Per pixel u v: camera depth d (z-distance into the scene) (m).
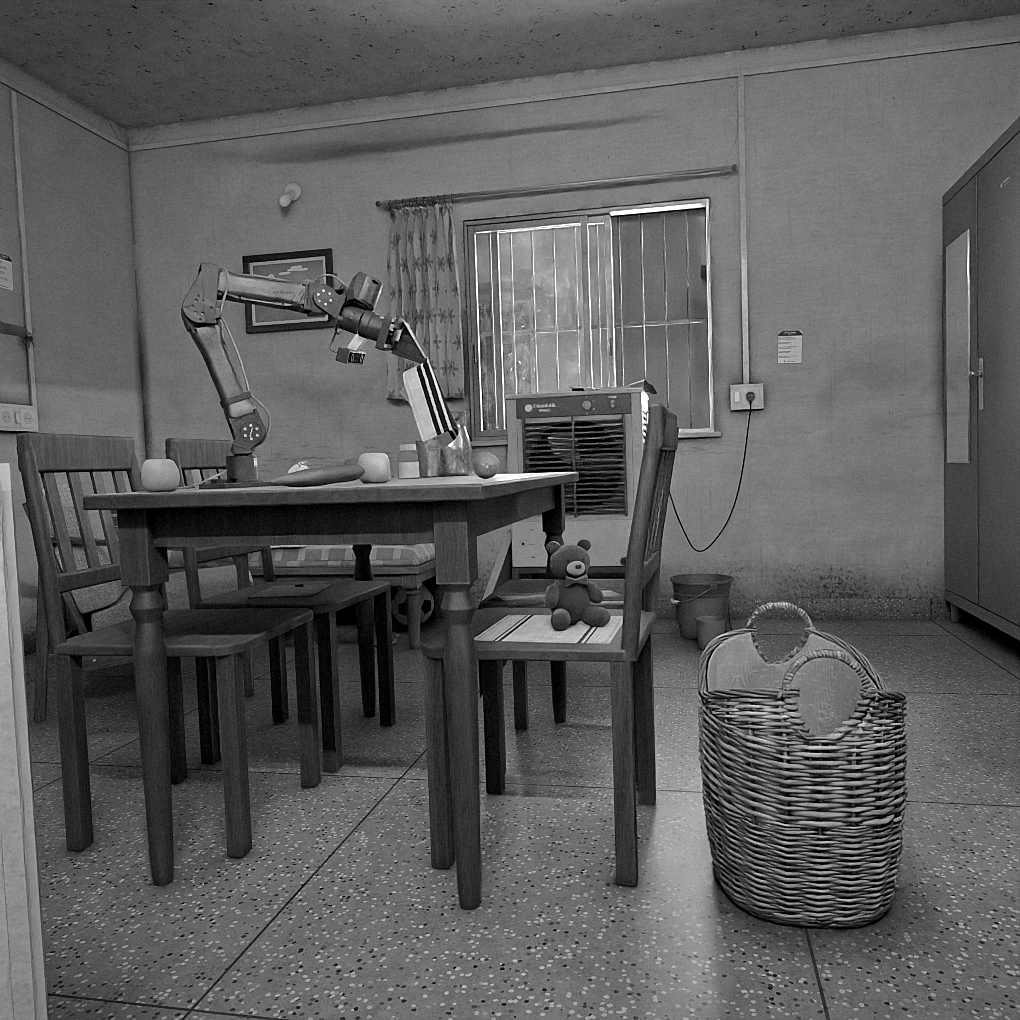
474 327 4.200
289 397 4.403
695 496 4.014
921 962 1.272
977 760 2.088
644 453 1.483
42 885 1.608
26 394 3.776
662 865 1.603
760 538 3.966
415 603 3.566
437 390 1.814
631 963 1.294
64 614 3.974
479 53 3.798
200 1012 1.212
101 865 1.682
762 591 3.979
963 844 1.647
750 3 3.457
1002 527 3.064
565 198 4.050
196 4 3.325
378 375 4.297
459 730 1.438
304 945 1.374
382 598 2.492
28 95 3.809
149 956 1.358
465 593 1.434
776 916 1.377
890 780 1.324
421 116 4.168
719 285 3.932
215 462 2.408
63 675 1.727
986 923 1.370
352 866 1.642
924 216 3.738
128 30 3.503
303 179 4.313
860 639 3.485
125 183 4.478
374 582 2.500
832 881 1.337
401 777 2.106
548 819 1.828
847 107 3.774
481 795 1.973
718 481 3.989
